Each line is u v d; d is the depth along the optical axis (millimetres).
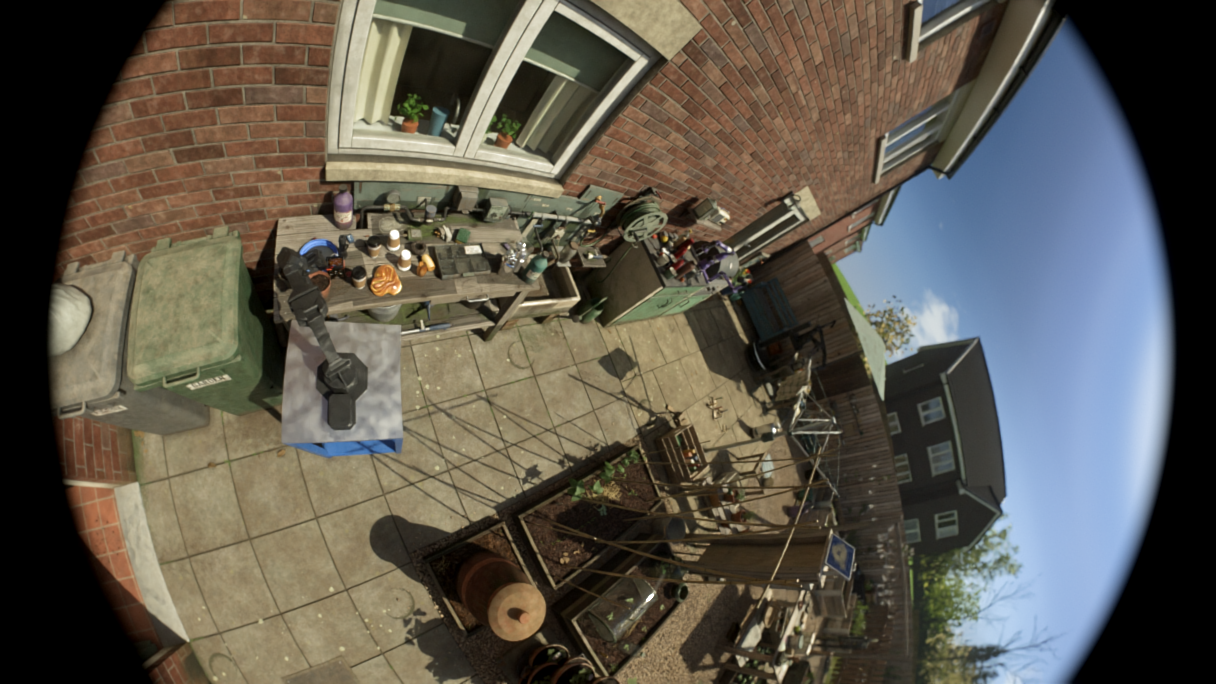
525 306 2070
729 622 2695
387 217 1223
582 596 1773
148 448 480
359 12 427
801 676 2080
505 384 2251
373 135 889
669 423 3271
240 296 640
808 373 2573
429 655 1147
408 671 1020
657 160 1797
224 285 571
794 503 4728
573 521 2029
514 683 1306
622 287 2871
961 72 1082
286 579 850
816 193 3204
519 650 1448
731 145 1847
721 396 4196
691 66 1110
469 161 1293
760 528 3723
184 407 608
